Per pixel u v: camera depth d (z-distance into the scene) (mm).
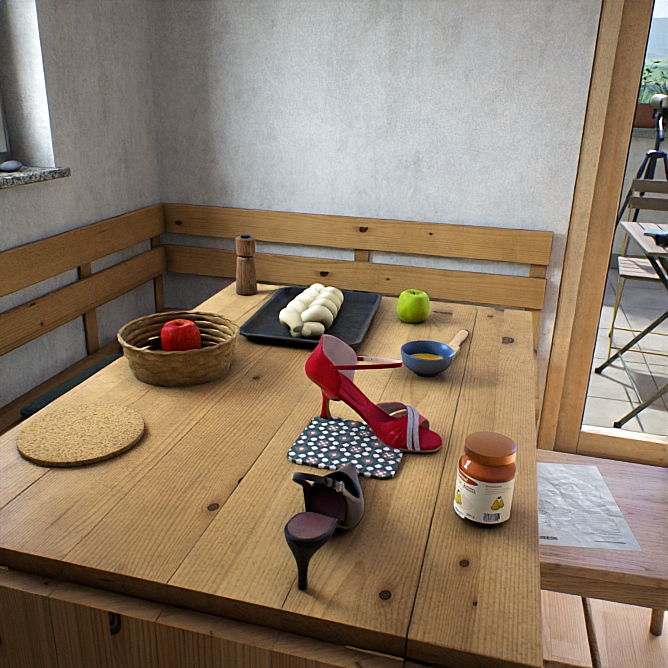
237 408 1098
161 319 1307
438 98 2023
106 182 2057
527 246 2064
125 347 1166
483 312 1603
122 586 730
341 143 2144
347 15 2012
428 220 2153
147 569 731
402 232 2152
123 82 2084
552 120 1961
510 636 655
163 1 2141
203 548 767
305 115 2144
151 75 2232
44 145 1804
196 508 838
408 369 1268
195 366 1158
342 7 2008
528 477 925
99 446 956
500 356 1342
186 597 710
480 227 2083
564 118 1951
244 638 677
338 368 992
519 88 1956
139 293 2318
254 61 2129
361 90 2073
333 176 2186
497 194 2071
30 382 1821
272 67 2120
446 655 645
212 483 891
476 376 1245
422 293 1508
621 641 1619
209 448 976
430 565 749
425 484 902
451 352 1241
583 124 1943
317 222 2215
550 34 1889
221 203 2320
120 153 2112
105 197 2061
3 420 1655
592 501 1384
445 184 2102
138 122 2191
